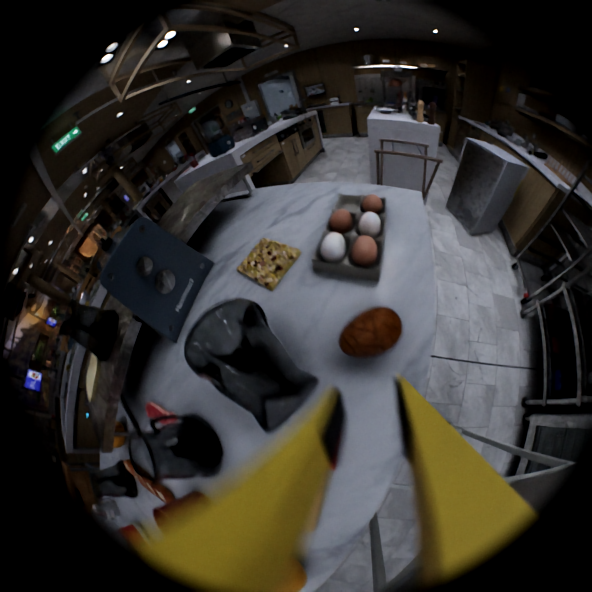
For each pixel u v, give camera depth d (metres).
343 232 0.317
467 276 1.064
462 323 0.930
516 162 0.467
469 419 0.623
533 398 0.447
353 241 0.294
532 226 0.634
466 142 0.735
